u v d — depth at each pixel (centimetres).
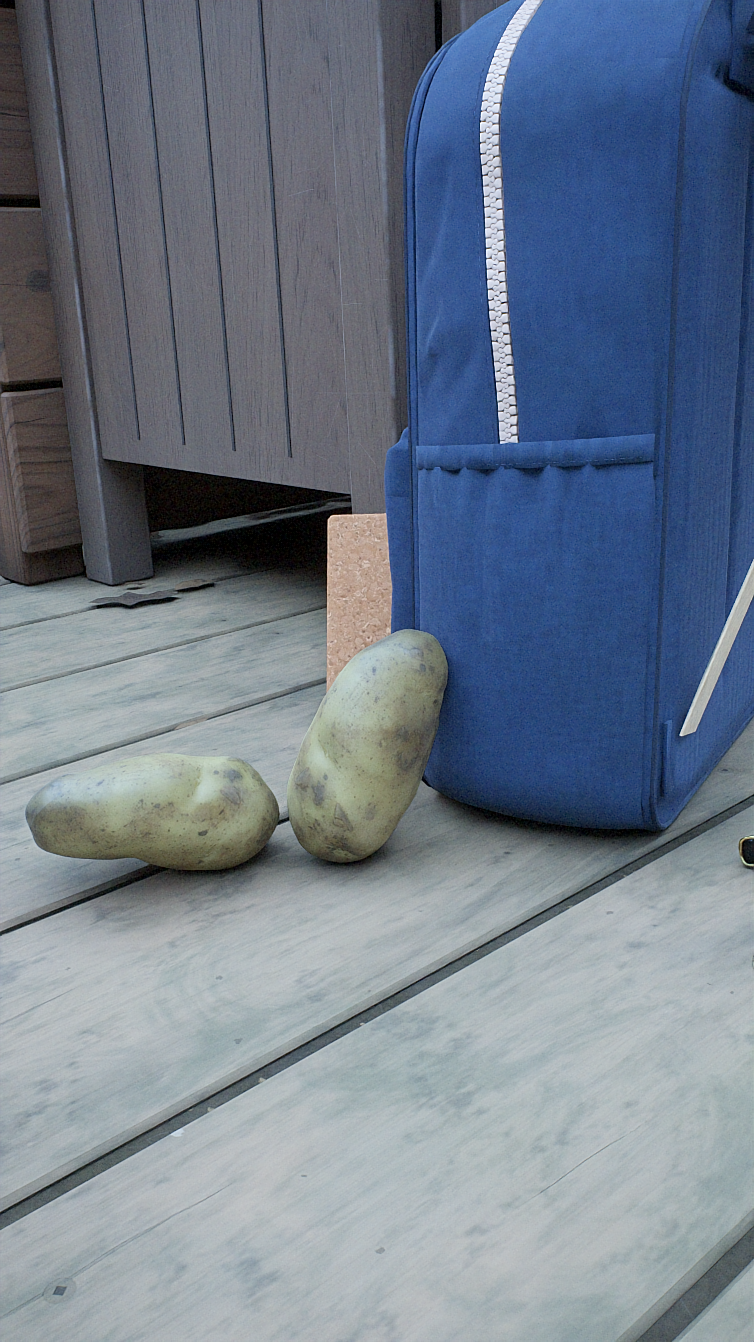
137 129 83.6
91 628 89.6
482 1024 39.3
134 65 82.0
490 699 49.7
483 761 50.9
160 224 84.3
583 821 50.4
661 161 42.3
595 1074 36.5
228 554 113.2
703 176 43.4
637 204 42.8
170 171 81.8
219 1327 28.2
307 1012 40.3
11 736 67.6
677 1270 29.2
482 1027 39.1
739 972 41.5
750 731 63.3
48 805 46.1
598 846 51.2
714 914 45.4
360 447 73.0
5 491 101.7
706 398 47.5
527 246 44.6
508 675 48.9
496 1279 29.2
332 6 65.7
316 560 109.0
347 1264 29.8
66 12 86.7
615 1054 37.4
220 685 74.9
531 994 40.8
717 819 53.9
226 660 80.0
